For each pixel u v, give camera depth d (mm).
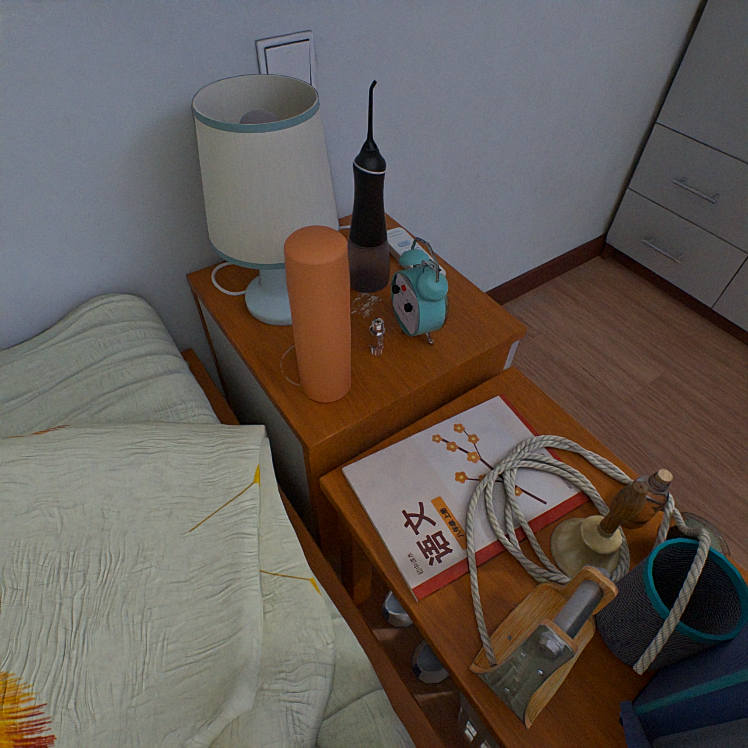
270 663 413
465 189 1120
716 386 1356
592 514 630
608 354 1423
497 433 694
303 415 656
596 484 657
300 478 776
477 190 1146
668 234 1459
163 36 614
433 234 1157
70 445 517
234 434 560
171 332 910
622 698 504
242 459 536
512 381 765
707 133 1264
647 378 1369
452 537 598
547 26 953
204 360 1001
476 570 569
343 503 632
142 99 645
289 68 717
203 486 516
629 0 1032
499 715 493
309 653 428
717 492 1154
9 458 503
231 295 800
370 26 756
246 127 525
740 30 1119
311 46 717
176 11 605
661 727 431
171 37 620
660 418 1284
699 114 1260
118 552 472
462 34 857
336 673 450
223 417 833
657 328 1495
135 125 660
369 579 901
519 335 770
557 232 1477
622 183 1513
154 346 692
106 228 725
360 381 694
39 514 489
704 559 431
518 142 1121
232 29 653
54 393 641
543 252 1506
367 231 732
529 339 1453
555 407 735
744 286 1347
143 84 635
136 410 620
